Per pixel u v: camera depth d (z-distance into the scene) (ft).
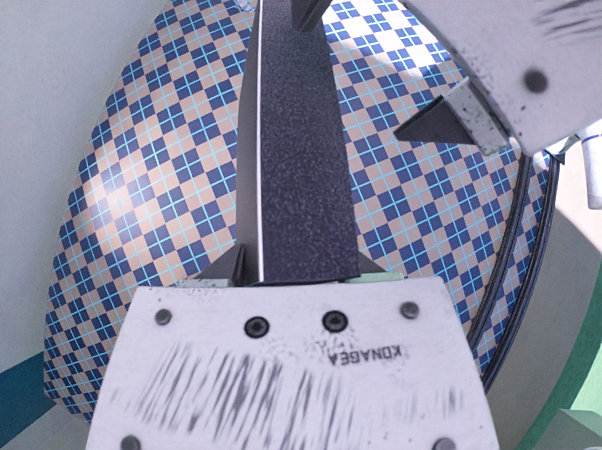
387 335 0.249
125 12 1.742
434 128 0.298
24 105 1.283
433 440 0.167
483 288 1.998
